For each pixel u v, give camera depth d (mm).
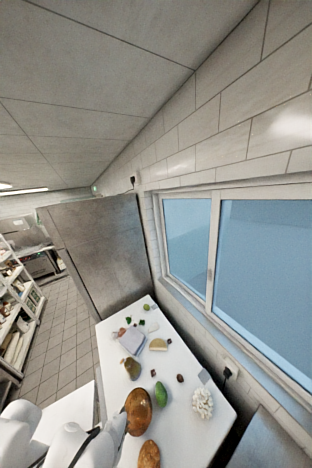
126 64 356
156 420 635
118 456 376
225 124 387
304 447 512
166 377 773
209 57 367
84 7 238
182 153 558
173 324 1410
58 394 1370
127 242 1165
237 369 695
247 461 514
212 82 381
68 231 894
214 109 399
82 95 440
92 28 269
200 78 404
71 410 749
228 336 789
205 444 560
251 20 282
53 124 578
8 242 3390
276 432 563
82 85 401
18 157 894
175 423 620
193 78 422
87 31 273
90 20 257
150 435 599
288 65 260
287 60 260
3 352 1506
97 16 252
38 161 1037
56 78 366
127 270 1257
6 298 1989
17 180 1626
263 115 313
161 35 300
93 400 776
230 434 1021
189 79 434
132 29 281
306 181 331
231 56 328
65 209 847
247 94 325
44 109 479
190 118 476
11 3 221
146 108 563
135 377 774
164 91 478
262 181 407
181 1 249
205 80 395
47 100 439
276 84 281
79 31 271
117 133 757
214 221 625
